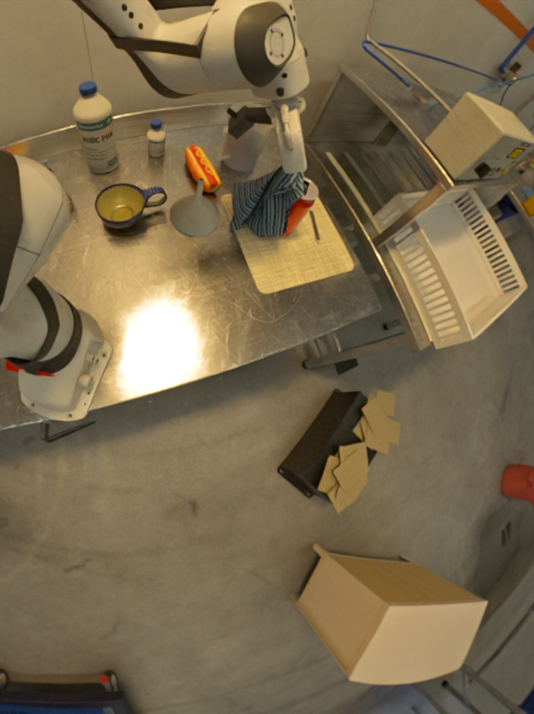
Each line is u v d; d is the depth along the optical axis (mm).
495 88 727
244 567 1005
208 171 624
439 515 1044
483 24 428
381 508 1096
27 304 299
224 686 695
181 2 216
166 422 1261
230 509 1119
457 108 354
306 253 617
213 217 610
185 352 529
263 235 613
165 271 585
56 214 220
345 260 618
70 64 528
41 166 211
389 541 1016
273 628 854
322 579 828
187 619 886
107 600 911
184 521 1093
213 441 1237
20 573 922
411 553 969
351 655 435
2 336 245
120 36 225
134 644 811
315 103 830
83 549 1011
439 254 745
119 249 598
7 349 253
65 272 574
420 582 636
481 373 1380
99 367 501
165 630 856
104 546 1026
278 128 326
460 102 341
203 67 237
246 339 543
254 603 922
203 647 814
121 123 672
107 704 519
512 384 1347
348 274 607
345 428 1047
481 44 510
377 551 999
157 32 238
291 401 1314
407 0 419
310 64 665
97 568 978
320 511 1109
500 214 1232
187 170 688
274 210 542
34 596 879
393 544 1006
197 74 249
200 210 584
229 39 196
